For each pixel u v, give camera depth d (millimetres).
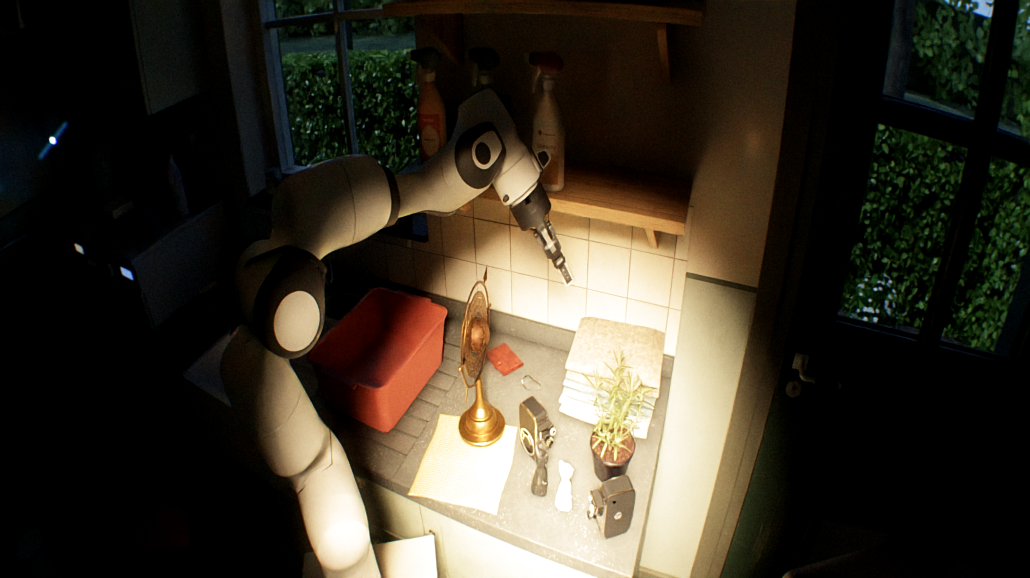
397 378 1360
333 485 793
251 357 656
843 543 2018
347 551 747
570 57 1312
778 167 1177
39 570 1619
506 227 1589
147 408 2226
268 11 1919
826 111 1087
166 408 2061
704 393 1527
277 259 640
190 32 1758
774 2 1049
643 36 1214
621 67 1268
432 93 1273
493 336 1730
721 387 1494
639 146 1329
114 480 2327
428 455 1330
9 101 2054
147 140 2310
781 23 1060
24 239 2280
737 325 1399
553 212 1503
